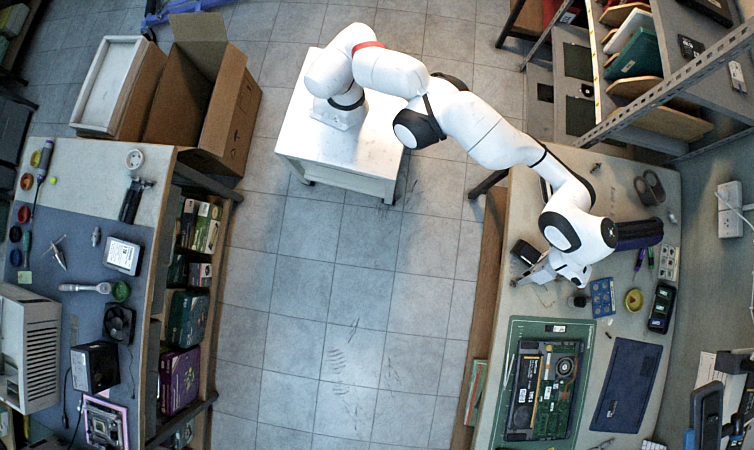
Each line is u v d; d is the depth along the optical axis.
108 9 2.064
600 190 1.090
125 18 2.046
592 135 1.112
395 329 1.780
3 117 1.689
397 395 1.736
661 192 1.029
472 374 1.493
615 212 1.080
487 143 0.732
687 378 0.909
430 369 1.752
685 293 1.012
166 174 1.089
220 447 1.698
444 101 0.798
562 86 1.443
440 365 1.754
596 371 1.015
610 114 1.036
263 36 1.994
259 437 1.708
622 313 1.038
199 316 1.538
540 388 1.001
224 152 1.605
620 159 1.103
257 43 1.988
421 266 1.818
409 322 1.783
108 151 1.102
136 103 1.447
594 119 1.421
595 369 1.016
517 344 1.030
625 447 0.975
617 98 1.069
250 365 1.759
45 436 0.962
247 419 1.721
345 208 1.858
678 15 0.736
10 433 0.840
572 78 1.449
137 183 1.082
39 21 2.087
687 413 0.860
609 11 1.035
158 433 1.164
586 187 0.773
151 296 1.064
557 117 1.425
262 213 1.859
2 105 1.659
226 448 1.697
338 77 0.944
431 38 1.980
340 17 2.004
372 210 1.856
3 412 0.828
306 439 1.707
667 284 1.025
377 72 0.823
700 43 0.717
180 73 1.547
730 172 0.855
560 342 1.014
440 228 1.841
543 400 0.991
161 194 1.080
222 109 1.460
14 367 0.986
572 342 1.012
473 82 1.942
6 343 0.990
